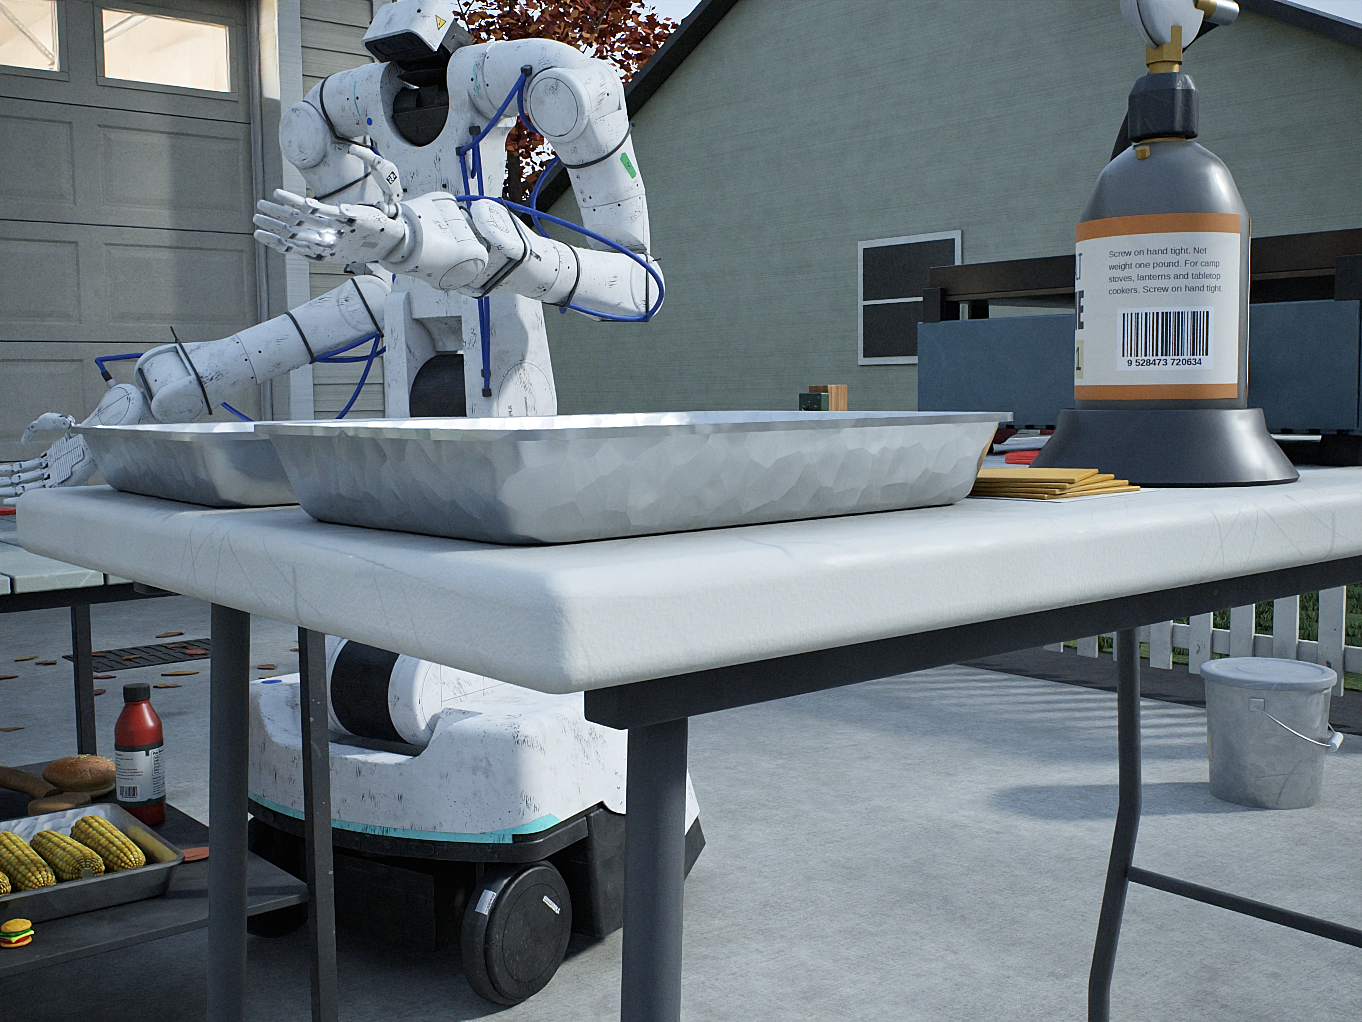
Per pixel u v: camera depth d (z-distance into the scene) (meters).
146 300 5.851
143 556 0.749
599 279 1.920
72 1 5.606
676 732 0.594
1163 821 2.652
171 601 5.617
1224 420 0.827
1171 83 0.848
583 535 0.557
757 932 2.138
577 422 0.795
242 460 0.734
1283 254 0.996
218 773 0.938
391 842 1.885
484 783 1.843
